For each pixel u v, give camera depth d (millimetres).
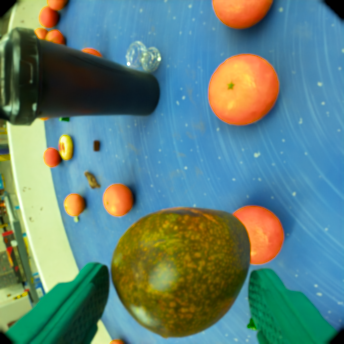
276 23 186
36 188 716
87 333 81
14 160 681
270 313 79
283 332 61
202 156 274
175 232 97
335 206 178
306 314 64
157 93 303
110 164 437
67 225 700
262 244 186
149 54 306
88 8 417
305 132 188
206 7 233
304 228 200
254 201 234
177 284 83
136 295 86
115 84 244
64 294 76
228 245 99
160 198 344
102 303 102
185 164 296
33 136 711
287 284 219
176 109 292
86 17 427
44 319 60
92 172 500
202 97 260
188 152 289
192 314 83
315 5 156
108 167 444
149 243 95
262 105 175
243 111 180
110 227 480
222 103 187
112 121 407
